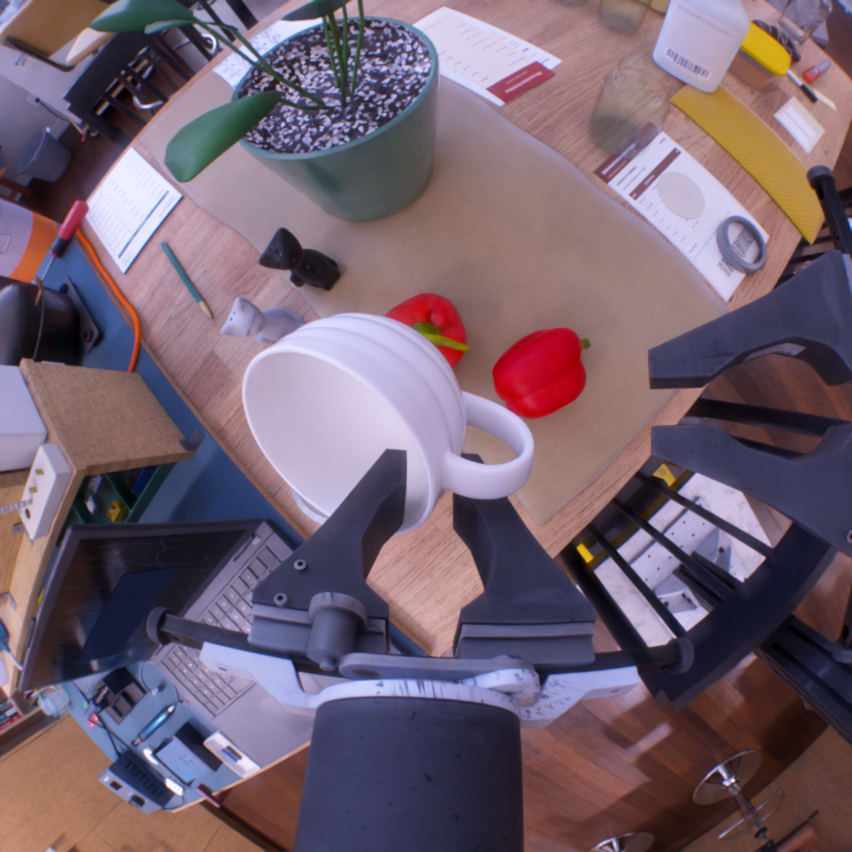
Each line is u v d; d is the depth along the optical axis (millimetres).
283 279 443
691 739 1080
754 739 1033
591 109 389
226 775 469
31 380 272
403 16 414
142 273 471
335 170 287
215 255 455
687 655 102
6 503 238
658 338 390
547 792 1159
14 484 240
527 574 125
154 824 980
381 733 73
